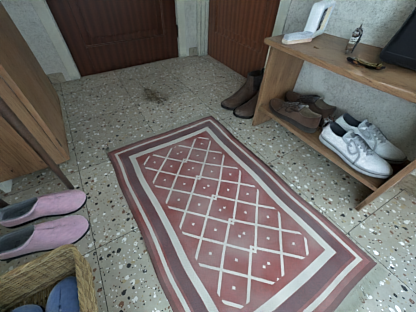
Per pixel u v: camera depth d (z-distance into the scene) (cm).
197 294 58.0
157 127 113.1
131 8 143.4
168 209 77.1
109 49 152.0
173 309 55.6
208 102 131.6
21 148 74.4
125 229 72.2
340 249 67.2
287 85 105.5
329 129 80.0
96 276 61.9
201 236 70.2
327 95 99.2
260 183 85.8
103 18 139.0
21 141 72.8
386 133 84.4
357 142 73.2
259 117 111.4
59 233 65.3
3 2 114.3
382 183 70.5
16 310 52.3
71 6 128.5
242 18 136.8
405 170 60.3
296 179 88.6
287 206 78.2
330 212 77.6
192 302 56.7
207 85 147.9
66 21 130.5
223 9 149.4
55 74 144.1
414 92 52.1
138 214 75.2
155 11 151.9
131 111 123.9
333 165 94.5
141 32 157.0
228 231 71.5
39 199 71.5
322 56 69.6
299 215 75.5
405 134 79.5
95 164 93.6
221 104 125.1
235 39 150.7
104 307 56.7
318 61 68.4
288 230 71.9
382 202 81.0
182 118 119.2
